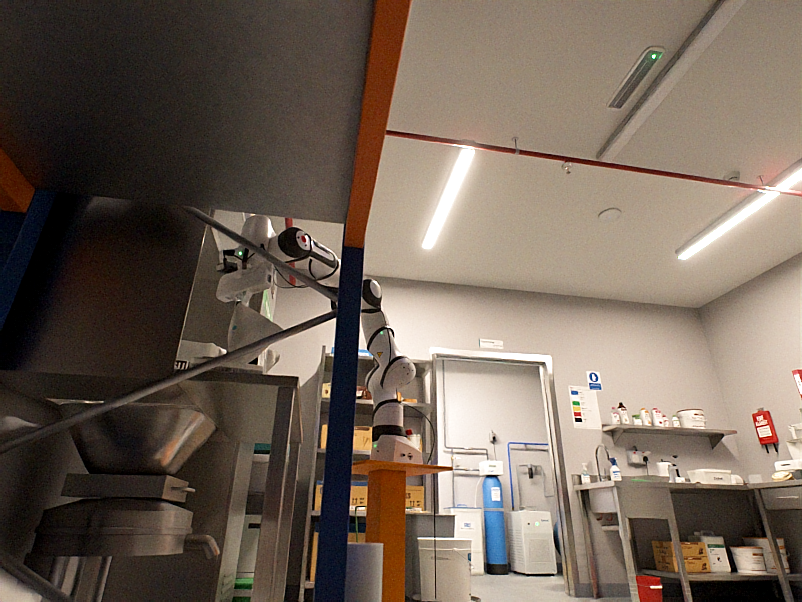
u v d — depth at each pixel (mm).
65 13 753
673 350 5168
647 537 4270
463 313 4891
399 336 4655
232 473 2027
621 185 3525
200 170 1089
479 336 4813
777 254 4372
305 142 1003
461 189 3600
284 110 926
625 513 3690
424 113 2936
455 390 6939
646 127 3007
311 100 903
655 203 3715
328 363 4142
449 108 2897
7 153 1047
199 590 1835
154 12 750
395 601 1471
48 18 761
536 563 5589
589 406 4706
